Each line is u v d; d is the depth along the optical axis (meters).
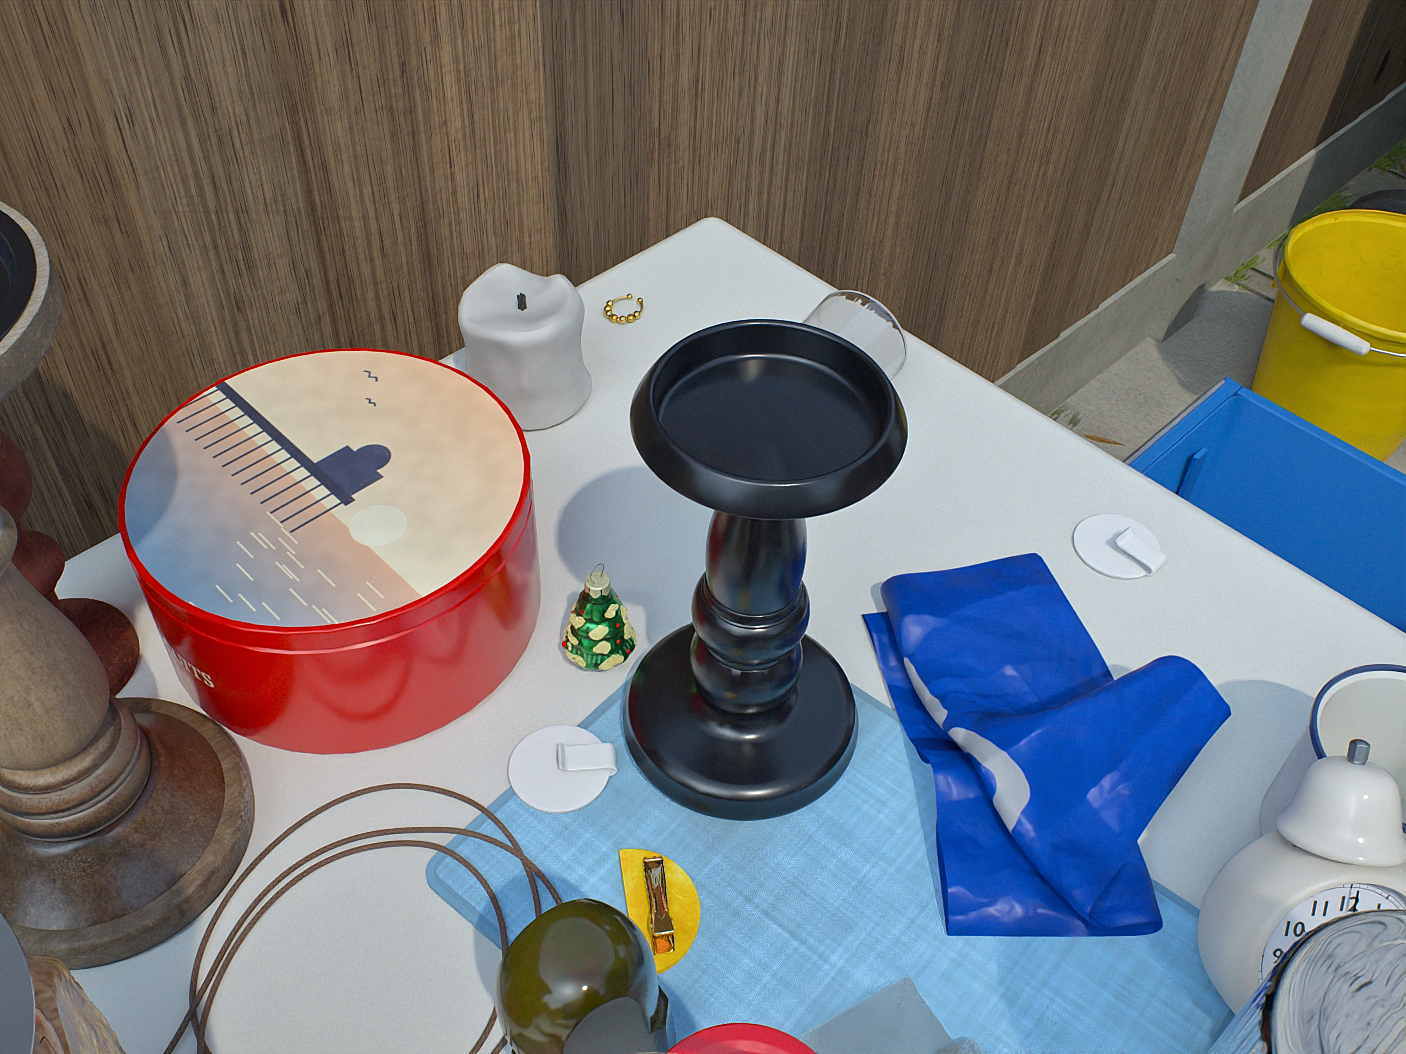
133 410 0.818
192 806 0.591
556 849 0.610
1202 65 1.677
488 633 0.636
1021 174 1.481
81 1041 0.398
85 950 0.557
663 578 0.728
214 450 0.647
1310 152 2.166
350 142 0.823
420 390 0.681
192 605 0.582
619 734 0.654
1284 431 1.504
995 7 1.259
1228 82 1.764
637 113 0.992
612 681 0.680
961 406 0.830
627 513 0.760
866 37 1.141
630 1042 0.477
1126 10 1.450
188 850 0.582
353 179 0.840
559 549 0.740
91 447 0.811
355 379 0.685
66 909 0.560
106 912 0.563
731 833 0.619
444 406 0.673
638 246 1.078
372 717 0.624
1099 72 1.487
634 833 0.617
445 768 0.642
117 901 0.565
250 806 0.613
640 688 0.646
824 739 0.628
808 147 1.166
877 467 0.487
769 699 0.604
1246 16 1.689
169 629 0.610
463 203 0.918
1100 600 0.727
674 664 0.655
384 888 0.599
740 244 0.939
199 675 0.622
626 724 0.644
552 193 0.975
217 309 0.821
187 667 0.625
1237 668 0.698
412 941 0.583
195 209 0.772
